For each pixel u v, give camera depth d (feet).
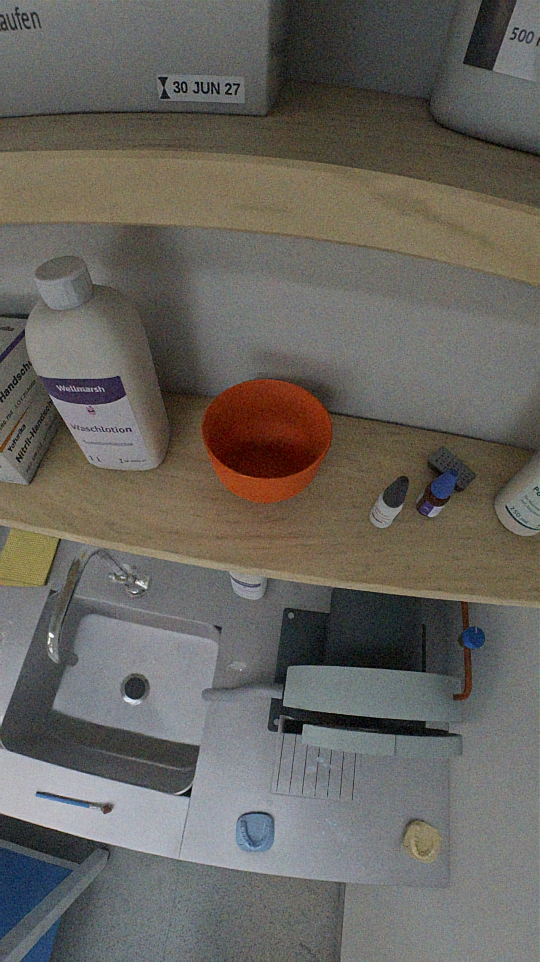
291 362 1.258
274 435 1.278
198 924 3.432
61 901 2.616
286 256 0.938
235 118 0.340
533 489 1.043
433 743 1.458
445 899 1.838
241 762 2.176
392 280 0.953
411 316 1.038
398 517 1.213
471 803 1.873
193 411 1.387
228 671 2.483
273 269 0.975
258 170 0.262
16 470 1.094
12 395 1.011
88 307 0.762
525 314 0.958
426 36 0.519
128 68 0.311
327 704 1.599
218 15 0.276
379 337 1.120
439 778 2.174
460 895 1.721
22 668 2.348
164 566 2.849
